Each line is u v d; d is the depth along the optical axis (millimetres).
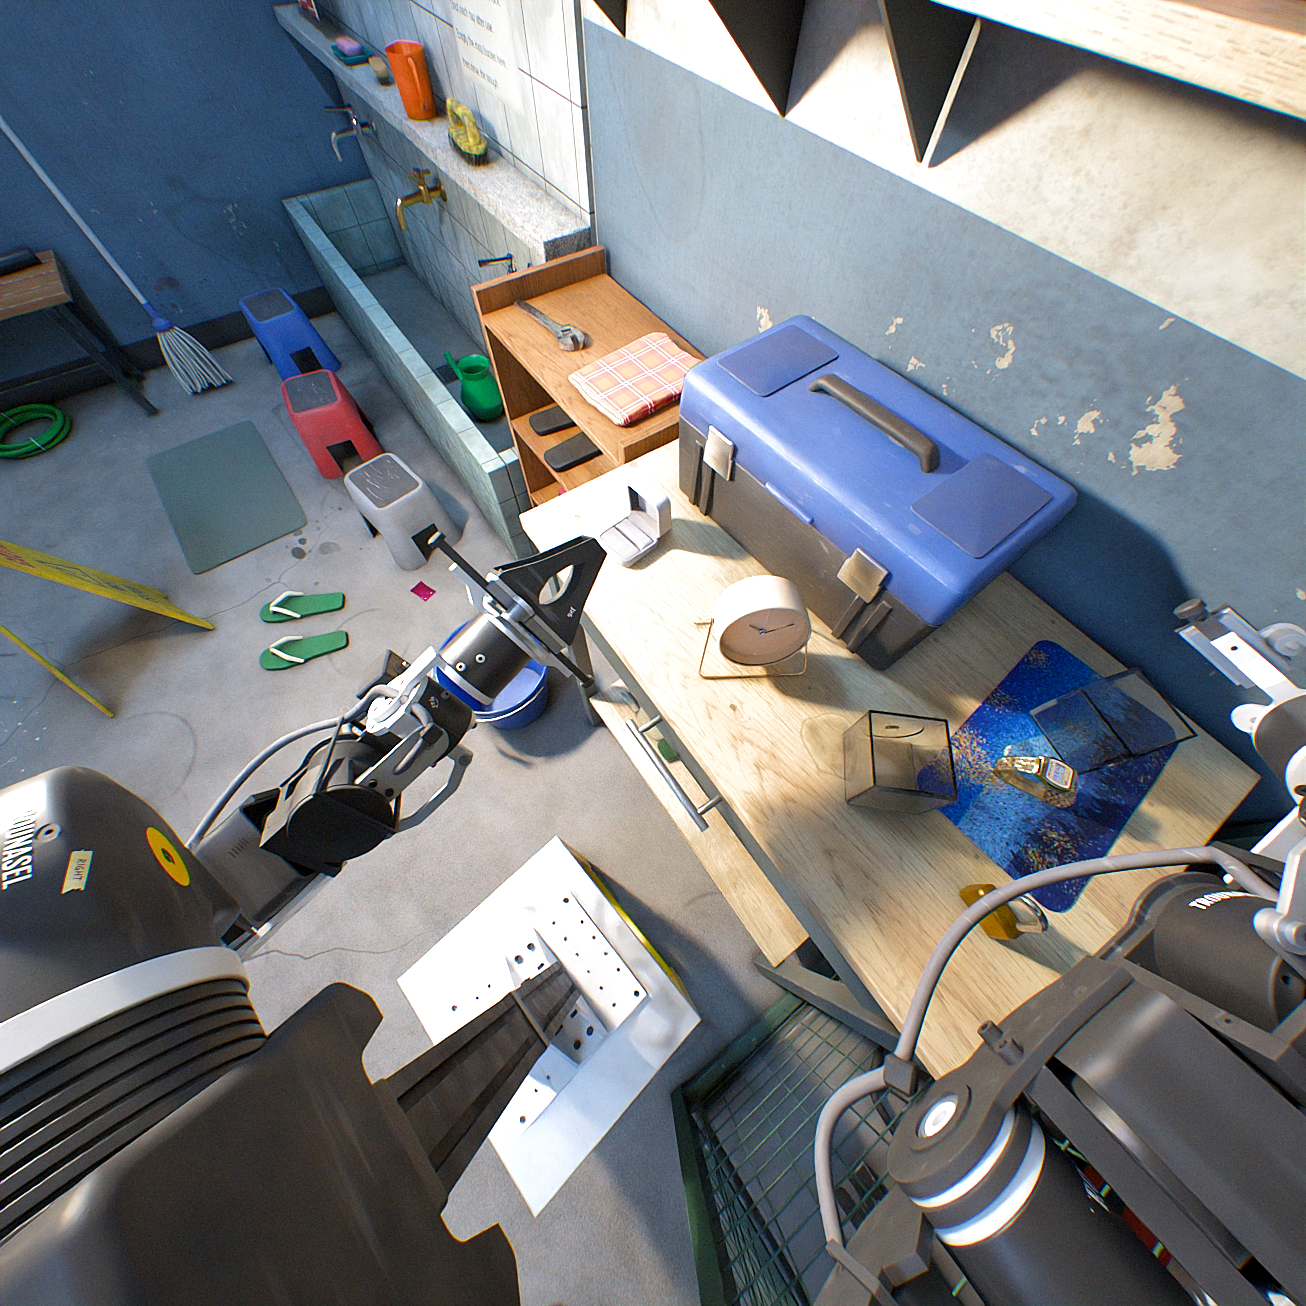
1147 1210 164
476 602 370
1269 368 401
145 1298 104
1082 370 498
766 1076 1009
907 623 496
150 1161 121
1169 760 545
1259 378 407
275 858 339
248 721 1435
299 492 1842
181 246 1941
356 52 1418
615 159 886
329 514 1796
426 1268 165
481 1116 303
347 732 393
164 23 1575
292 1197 144
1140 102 386
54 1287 100
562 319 980
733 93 648
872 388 548
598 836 1309
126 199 1783
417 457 1936
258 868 339
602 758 1405
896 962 453
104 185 1734
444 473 1900
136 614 1591
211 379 2046
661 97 741
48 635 1551
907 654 600
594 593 632
